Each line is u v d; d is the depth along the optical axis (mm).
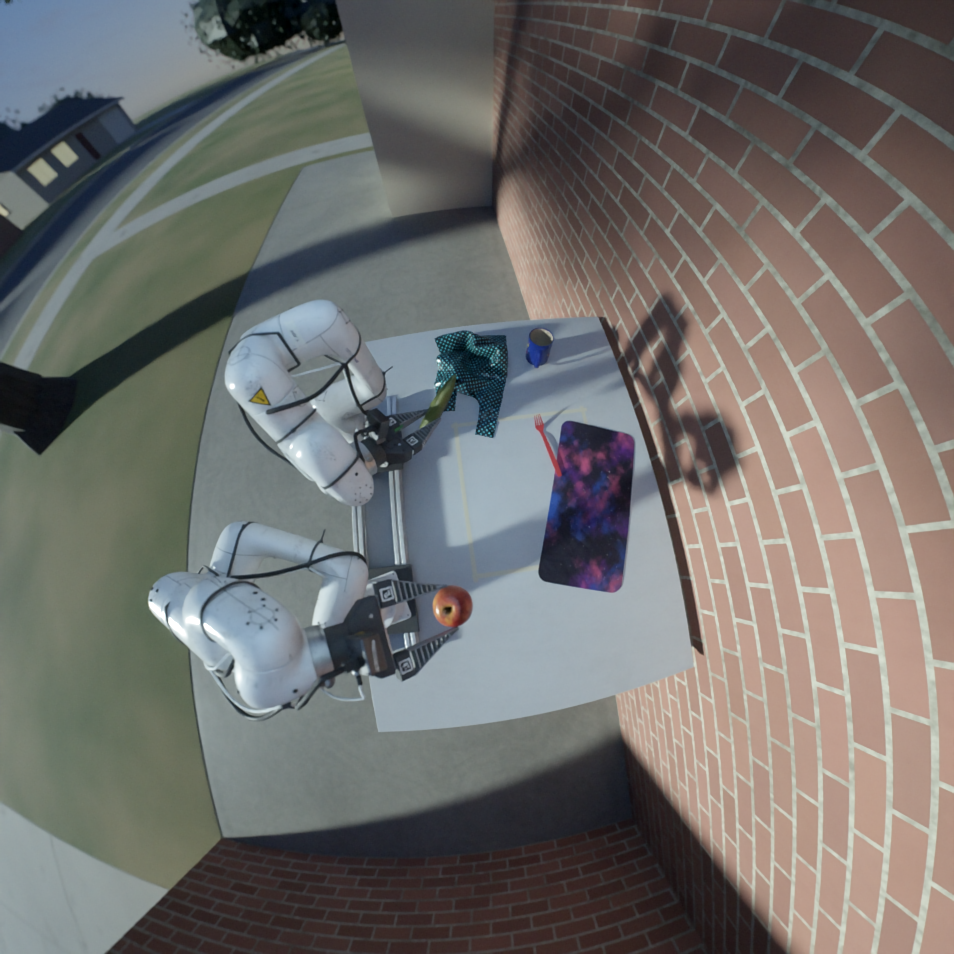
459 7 958
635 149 554
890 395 227
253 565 382
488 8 979
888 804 159
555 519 765
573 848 998
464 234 2412
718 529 614
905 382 206
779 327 376
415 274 2222
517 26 831
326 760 1193
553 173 1064
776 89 207
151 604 243
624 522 765
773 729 409
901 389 212
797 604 396
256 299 2175
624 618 692
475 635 677
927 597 187
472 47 1215
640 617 692
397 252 2323
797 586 398
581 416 858
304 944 482
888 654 226
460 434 832
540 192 1276
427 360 906
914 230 146
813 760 304
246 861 822
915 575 205
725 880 415
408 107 1564
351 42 1040
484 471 802
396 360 905
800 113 199
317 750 1208
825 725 300
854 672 271
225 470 1682
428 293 2148
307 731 1239
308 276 2245
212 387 1884
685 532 748
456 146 1950
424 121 1696
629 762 1170
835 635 314
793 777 334
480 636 677
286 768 1152
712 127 338
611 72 493
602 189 764
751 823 399
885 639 234
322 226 2515
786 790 340
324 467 366
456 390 860
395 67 1265
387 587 367
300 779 1139
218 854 810
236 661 203
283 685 223
